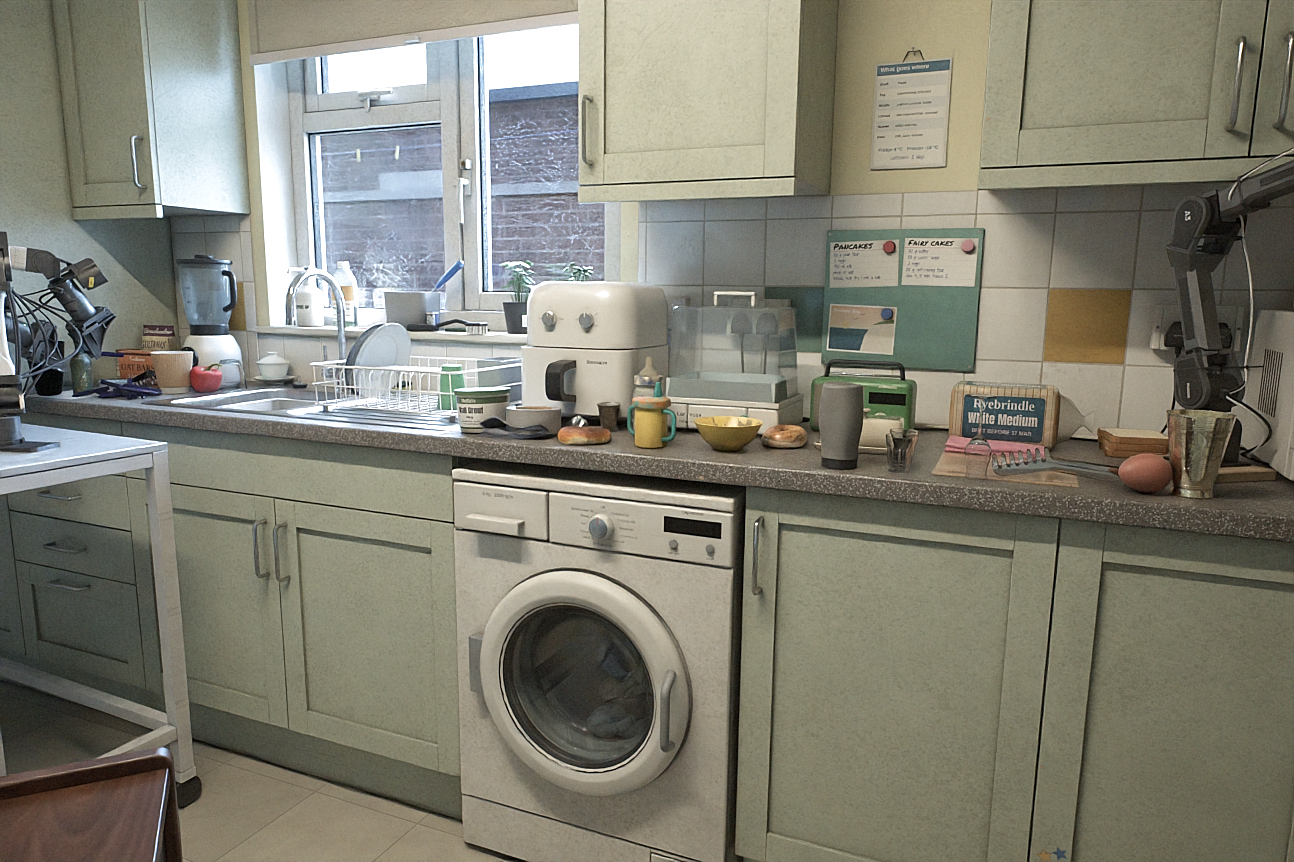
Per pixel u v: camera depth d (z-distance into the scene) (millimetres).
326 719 2018
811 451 1612
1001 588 1372
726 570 1527
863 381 1786
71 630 2377
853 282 1933
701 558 1538
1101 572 1310
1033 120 1484
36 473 1663
